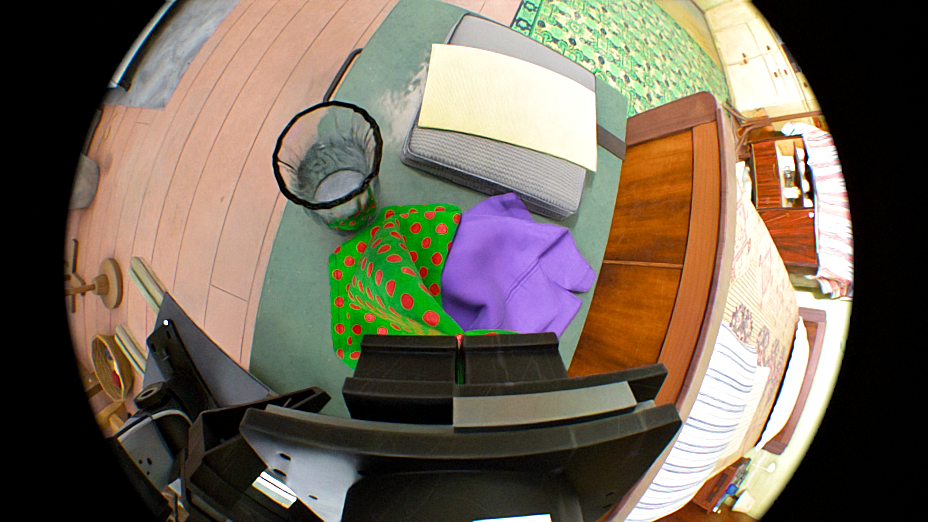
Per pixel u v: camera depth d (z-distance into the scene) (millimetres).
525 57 365
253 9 657
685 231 431
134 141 559
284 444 53
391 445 54
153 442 122
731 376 361
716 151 364
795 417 726
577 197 398
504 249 402
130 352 242
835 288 575
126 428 91
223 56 658
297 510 139
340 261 357
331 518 77
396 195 381
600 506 73
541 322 396
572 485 60
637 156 590
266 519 98
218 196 723
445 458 52
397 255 254
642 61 1124
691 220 412
